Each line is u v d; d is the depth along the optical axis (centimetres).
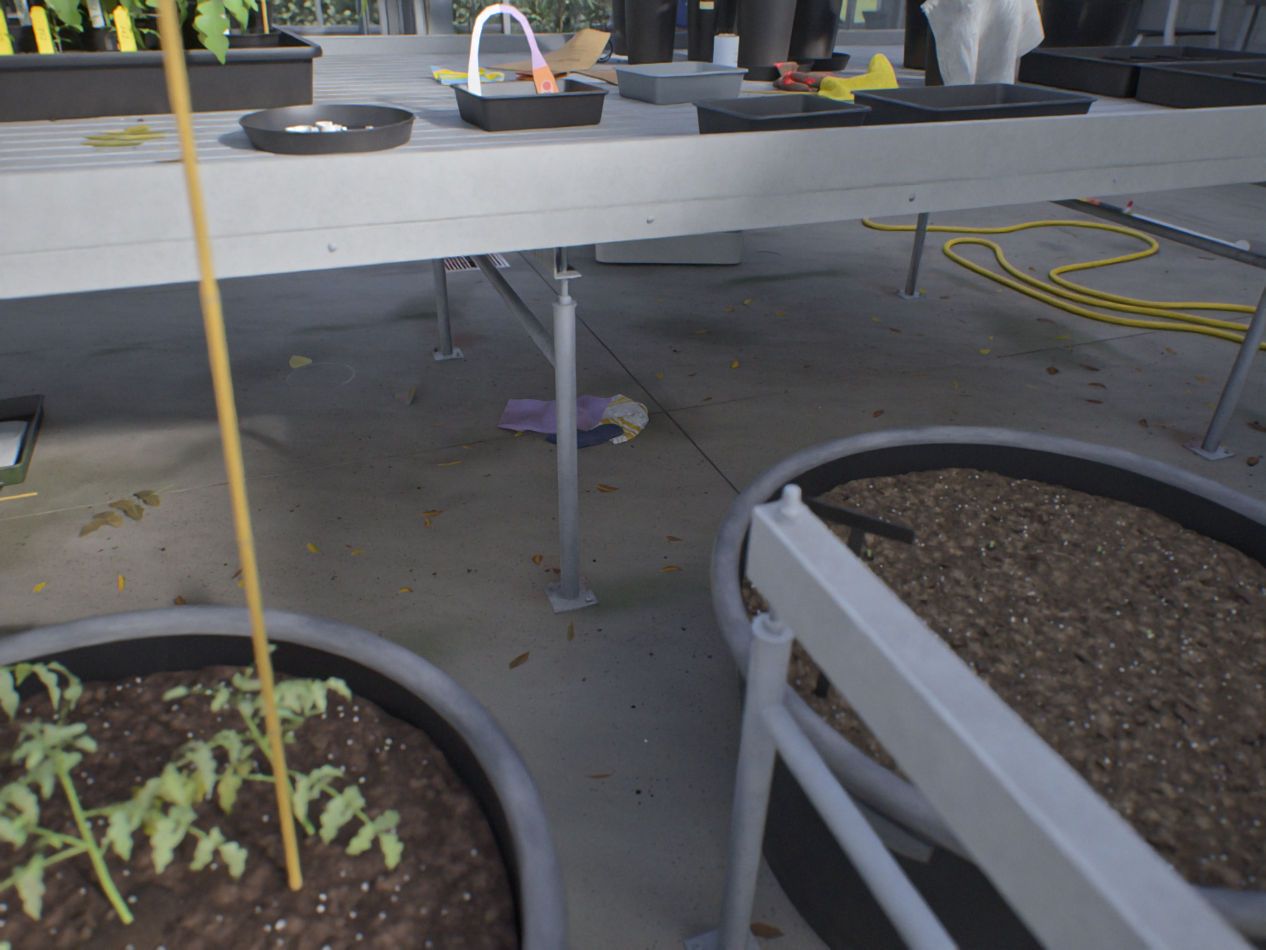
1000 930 79.8
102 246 94.1
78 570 160.8
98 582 157.9
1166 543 120.0
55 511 178.0
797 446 206.3
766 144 116.3
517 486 188.7
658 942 102.1
